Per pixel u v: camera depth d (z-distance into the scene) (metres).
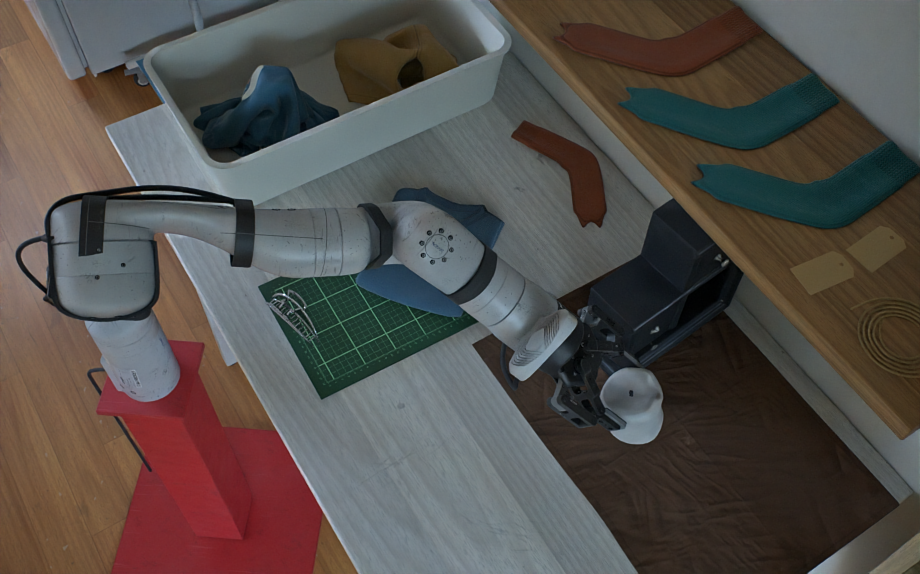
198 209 0.906
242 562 2.009
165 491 2.088
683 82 1.106
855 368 0.905
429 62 1.617
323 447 1.312
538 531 1.259
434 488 1.286
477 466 1.306
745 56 1.134
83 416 2.190
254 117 1.531
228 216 0.914
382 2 1.719
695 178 1.027
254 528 2.050
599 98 1.086
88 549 2.025
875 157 1.040
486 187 1.575
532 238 1.522
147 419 1.551
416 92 1.530
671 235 1.279
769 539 1.265
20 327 2.311
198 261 1.473
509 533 1.256
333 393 1.356
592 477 1.303
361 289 1.452
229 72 1.639
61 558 2.012
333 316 1.424
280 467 2.128
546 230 1.532
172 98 1.482
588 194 1.569
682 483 1.303
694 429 1.348
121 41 2.697
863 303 0.944
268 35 1.631
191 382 1.527
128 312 0.887
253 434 2.169
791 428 1.355
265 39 1.634
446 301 1.424
